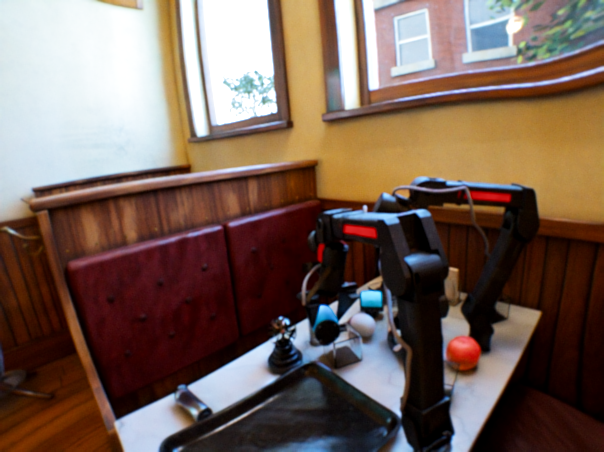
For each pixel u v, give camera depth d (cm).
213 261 117.3
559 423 86.8
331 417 66.7
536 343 99.4
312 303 70.3
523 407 91.2
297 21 145.8
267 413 69.2
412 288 46.2
